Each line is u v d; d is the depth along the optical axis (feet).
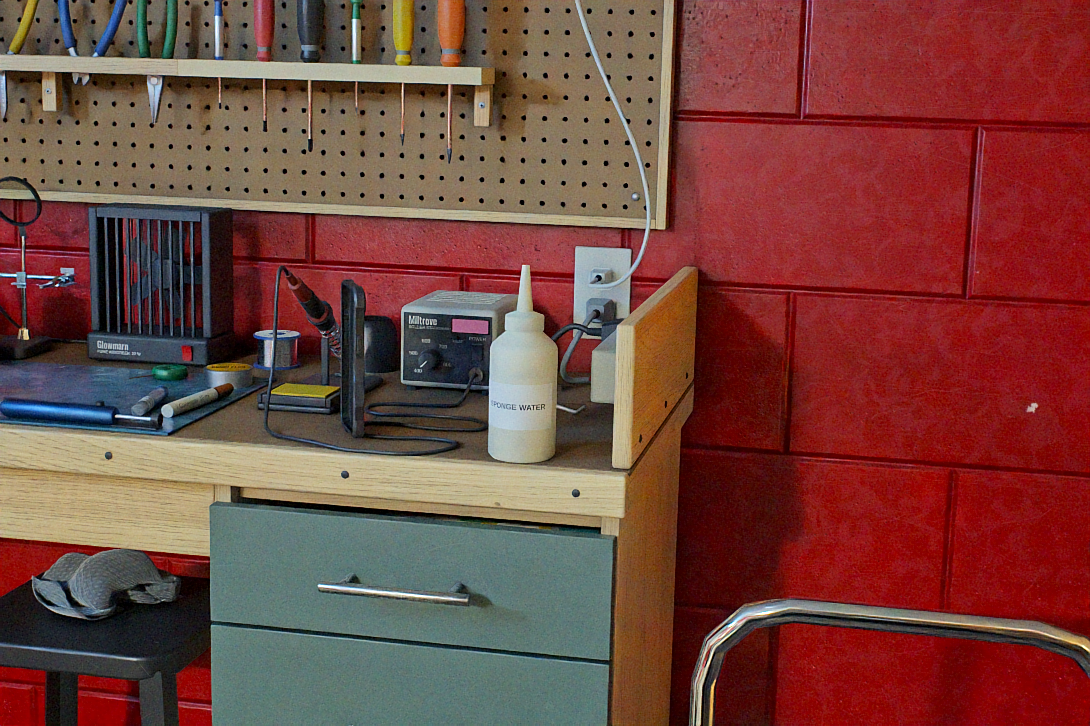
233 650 5.610
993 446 6.533
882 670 6.786
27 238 7.267
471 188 6.711
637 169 6.554
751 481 6.765
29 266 7.289
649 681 6.233
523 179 6.749
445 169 6.720
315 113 6.796
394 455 5.362
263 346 6.729
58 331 7.314
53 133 7.059
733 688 6.936
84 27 6.945
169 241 6.677
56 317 7.304
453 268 6.878
